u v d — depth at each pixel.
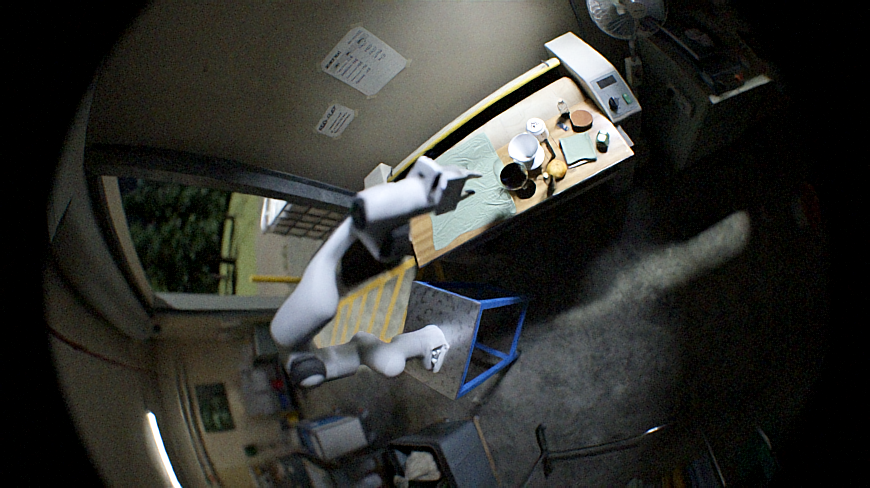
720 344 0.834
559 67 0.770
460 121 0.939
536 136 0.802
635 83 0.672
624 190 1.293
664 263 1.170
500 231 1.228
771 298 0.525
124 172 0.382
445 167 0.557
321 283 0.511
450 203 0.599
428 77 0.894
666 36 0.391
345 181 1.418
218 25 0.274
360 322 2.955
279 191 1.137
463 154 1.012
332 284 0.547
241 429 3.520
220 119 0.651
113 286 0.632
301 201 1.291
